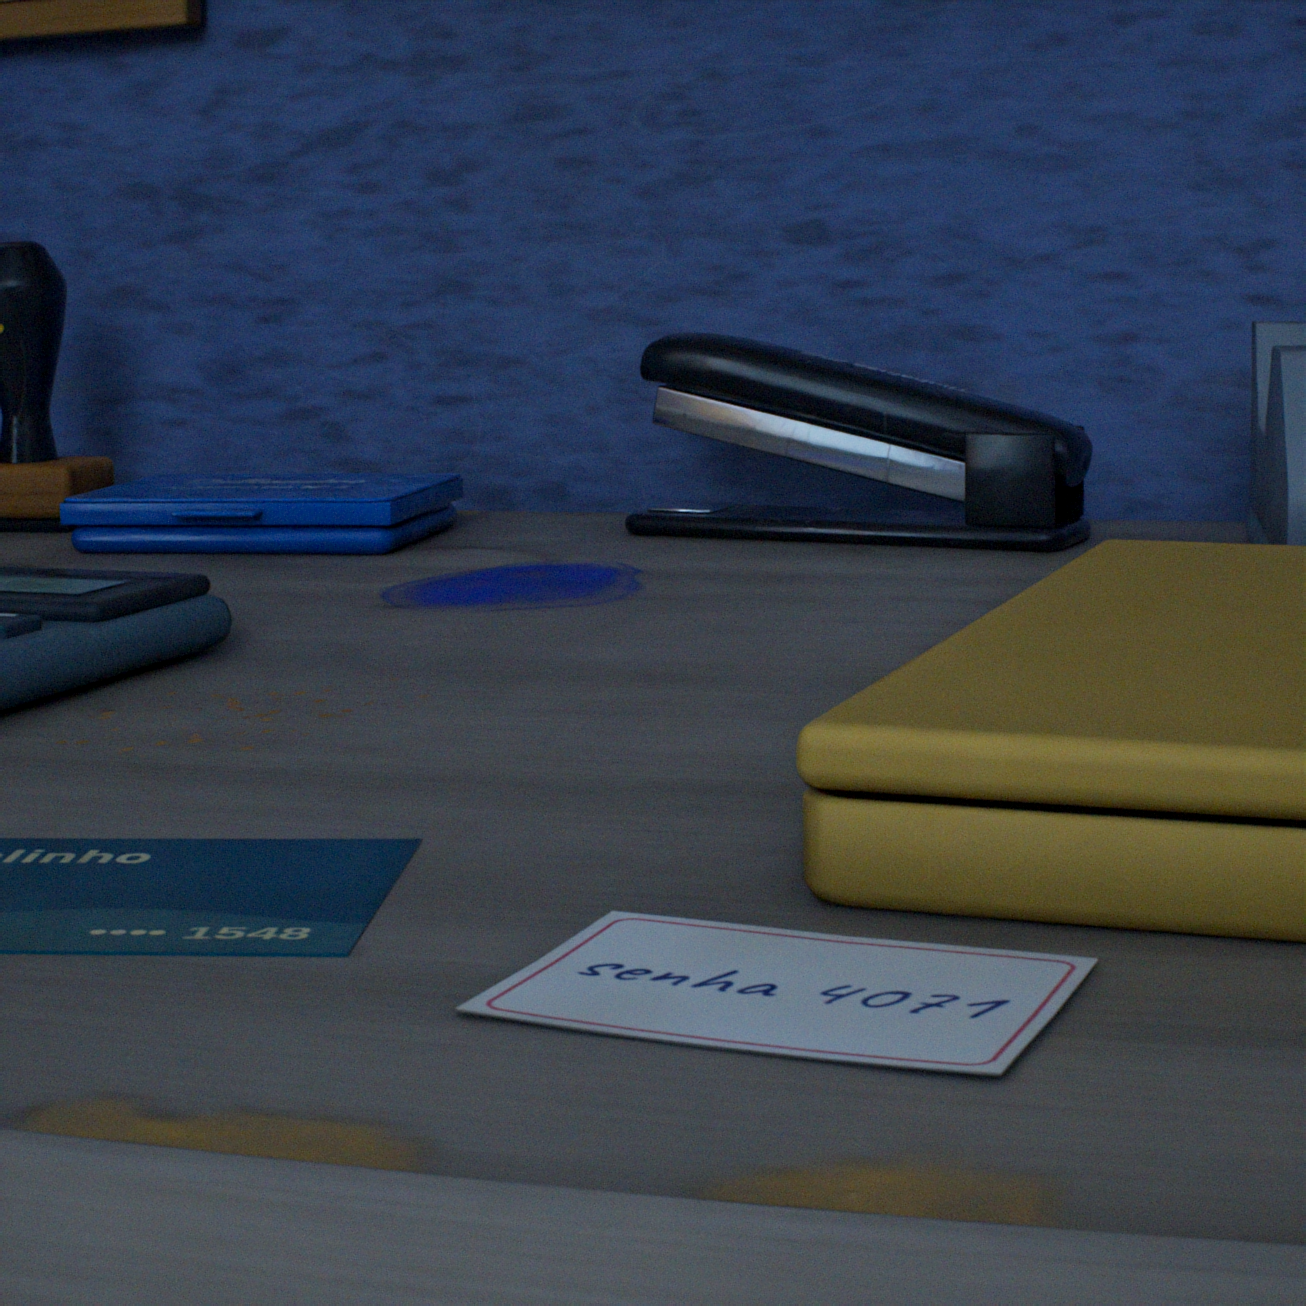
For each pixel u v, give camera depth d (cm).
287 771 37.9
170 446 78.4
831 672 45.4
